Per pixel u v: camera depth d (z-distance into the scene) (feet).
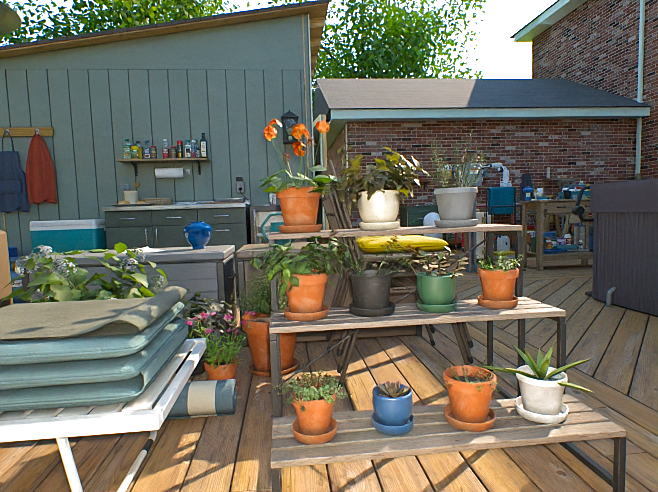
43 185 14.598
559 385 3.790
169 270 8.227
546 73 40.488
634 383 6.201
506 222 30.045
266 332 6.748
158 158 15.106
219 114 15.200
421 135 28.931
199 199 15.363
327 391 3.577
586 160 30.295
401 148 28.863
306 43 15.313
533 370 4.049
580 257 17.366
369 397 6.022
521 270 5.186
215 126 15.219
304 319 4.299
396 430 3.692
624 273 10.567
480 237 20.150
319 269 4.397
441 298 4.461
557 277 15.580
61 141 14.733
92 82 14.684
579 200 11.766
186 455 4.701
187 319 6.790
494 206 17.275
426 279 4.485
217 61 15.050
